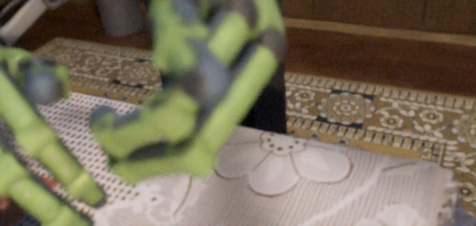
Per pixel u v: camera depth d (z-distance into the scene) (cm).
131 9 236.0
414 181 36.6
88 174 25.8
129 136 20.1
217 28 20.3
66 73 24.9
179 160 19.8
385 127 161.5
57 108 49.7
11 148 24.6
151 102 19.4
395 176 37.2
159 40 17.2
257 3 21.7
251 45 21.8
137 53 221.9
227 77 15.3
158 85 197.1
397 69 191.4
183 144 20.0
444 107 167.6
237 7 20.7
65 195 39.0
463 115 163.0
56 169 25.0
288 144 41.6
